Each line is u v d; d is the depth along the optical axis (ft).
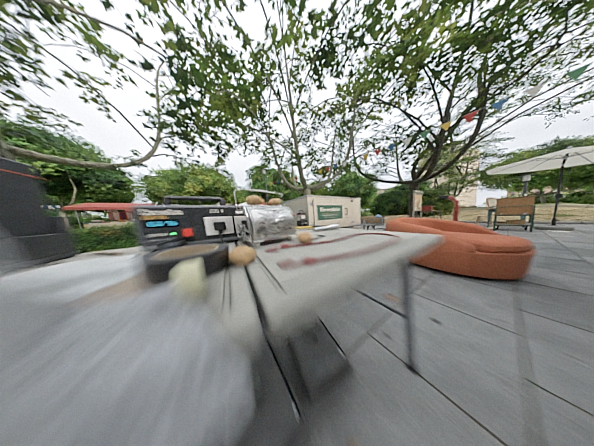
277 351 1.864
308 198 5.394
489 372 1.508
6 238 0.831
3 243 0.813
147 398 0.221
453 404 1.276
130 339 0.281
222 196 60.018
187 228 1.277
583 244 5.909
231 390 0.273
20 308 0.187
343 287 0.530
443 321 2.225
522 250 3.064
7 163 0.908
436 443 1.068
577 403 1.242
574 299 2.579
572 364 1.543
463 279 3.503
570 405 1.232
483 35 8.882
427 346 1.830
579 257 4.532
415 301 2.750
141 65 5.339
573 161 9.716
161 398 0.227
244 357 1.562
